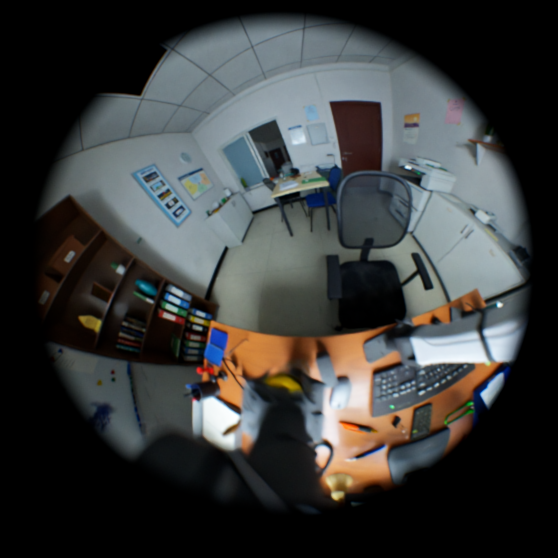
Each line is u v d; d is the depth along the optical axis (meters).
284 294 1.223
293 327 0.979
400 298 0.393
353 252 1.200
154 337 0.559
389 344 0.155
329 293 0.446
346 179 0.354
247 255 1.839
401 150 0.584
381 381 0.111
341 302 0.557
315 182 1.050
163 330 0.703
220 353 0.311
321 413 0.055
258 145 4.030
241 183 1.967
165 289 0.882
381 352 0.167
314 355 0.249
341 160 1.382
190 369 0.602
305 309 1.048
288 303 1.146
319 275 1.206
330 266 0.516
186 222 1.258
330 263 0.525
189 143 0.860
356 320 0.460
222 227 1.745
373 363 0.164
